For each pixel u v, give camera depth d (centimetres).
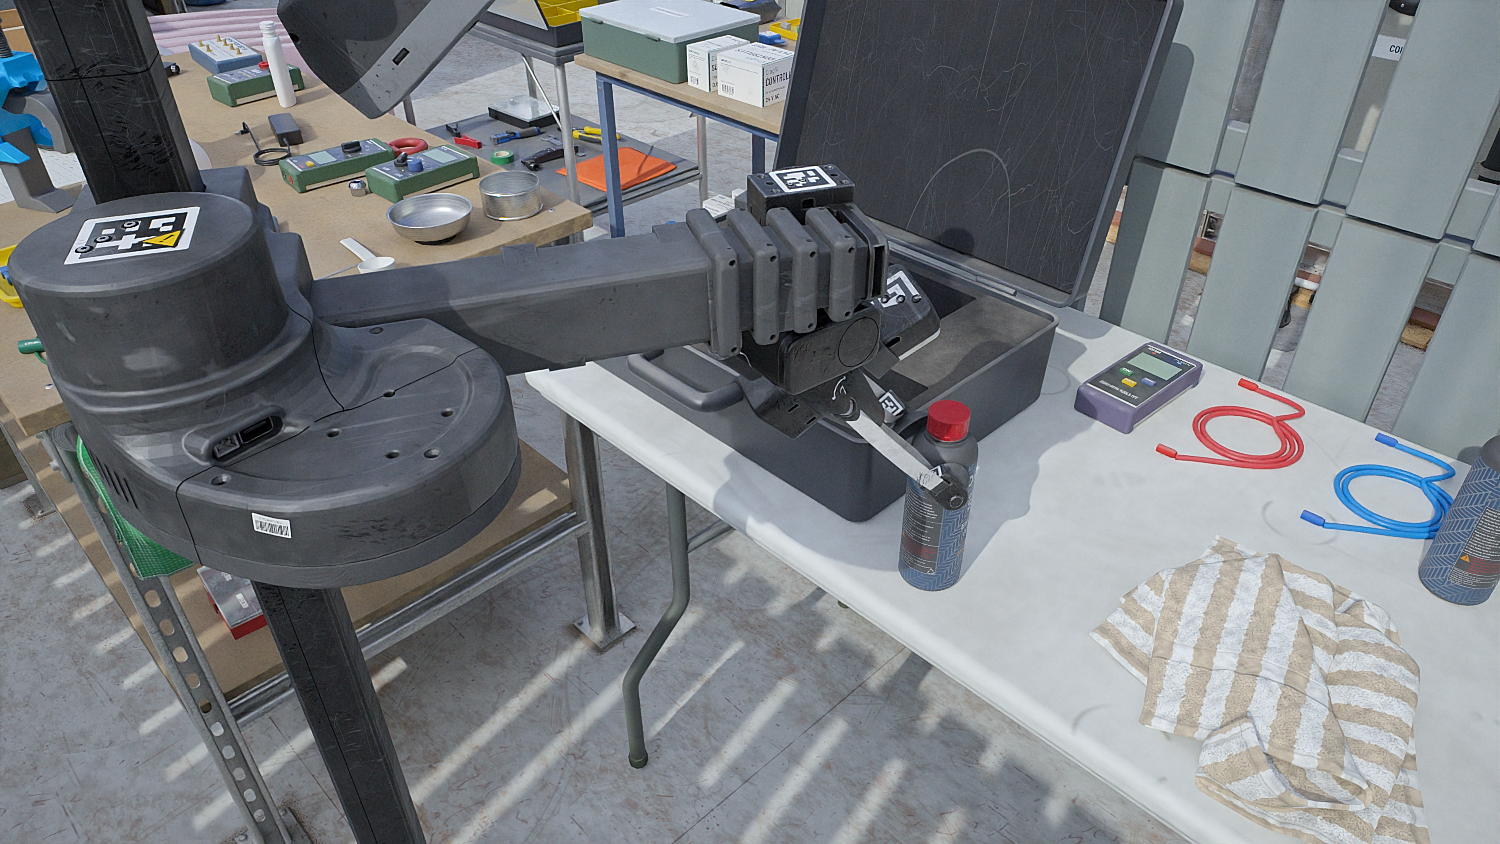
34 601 193.3
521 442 183.3
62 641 185.1
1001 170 115.6
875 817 155.3
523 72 464.3
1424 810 72.9
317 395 39.8
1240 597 83.1
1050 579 92.1
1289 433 109.1
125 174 42.9
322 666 61.1
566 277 48.2
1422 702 80.7
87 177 42.7
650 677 177.7
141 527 39.2
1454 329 103.4
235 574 37.6
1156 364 115.6
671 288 49.5
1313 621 82.7
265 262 38.7
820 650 182.5
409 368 42.4
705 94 192.2
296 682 61.3
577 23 226.0
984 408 105.6
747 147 385.9
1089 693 81.6
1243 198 113.2
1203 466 105.4
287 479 36.4
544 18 219.7
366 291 47.1
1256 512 99.5
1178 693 78.7
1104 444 108.6
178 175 43.7
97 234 37.4
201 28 259.3
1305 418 112.3
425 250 129.5
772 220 53.2
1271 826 71.3
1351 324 110.5
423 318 45.4
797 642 184.1
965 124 117.7
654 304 49.7
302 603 58.1
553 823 154.7
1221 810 73.0
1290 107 105.8
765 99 185.5
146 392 36.6
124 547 118.7
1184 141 115.4
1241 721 71.5
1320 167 106.1
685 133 398.6
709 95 191.7
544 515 166.9
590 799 158.1
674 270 49.1
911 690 175.1
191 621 148.1
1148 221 122.6
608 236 322.8
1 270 121.9
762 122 180.9
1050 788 159.3
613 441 113.1
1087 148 108.1
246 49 192.5
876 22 123.4
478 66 472.1
